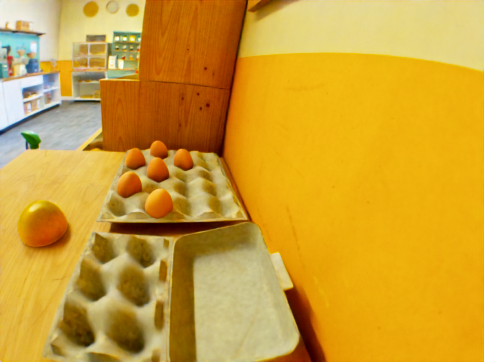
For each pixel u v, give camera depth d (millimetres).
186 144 603
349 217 160
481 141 64
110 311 144
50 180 338
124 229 283
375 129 136
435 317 77
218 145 628
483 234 61
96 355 111
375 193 135
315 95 207
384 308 113
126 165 394
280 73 284
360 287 138
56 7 3302
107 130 523
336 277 166
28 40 2771
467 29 59
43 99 3277
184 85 517
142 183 348
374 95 134
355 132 156
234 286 217
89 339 141
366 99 142
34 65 2948
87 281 176
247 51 434
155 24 420
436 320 75
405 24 98
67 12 3604
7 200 257
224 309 195
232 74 530
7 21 2006
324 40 185
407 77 105
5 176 308
